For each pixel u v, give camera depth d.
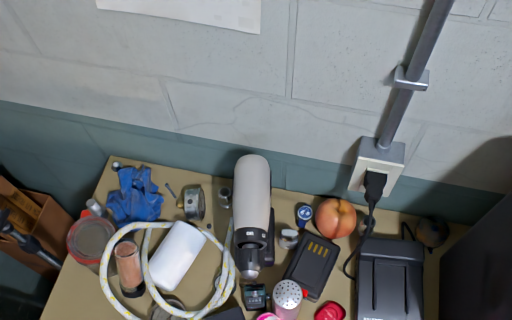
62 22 0.685
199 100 0.782
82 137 1.013
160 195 0.978
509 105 0.622
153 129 0.907
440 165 0.786
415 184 0.861
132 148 1.003
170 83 0.758
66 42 0.725
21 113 0.979
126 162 1.042
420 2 0.513
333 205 0.899
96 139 1.005
